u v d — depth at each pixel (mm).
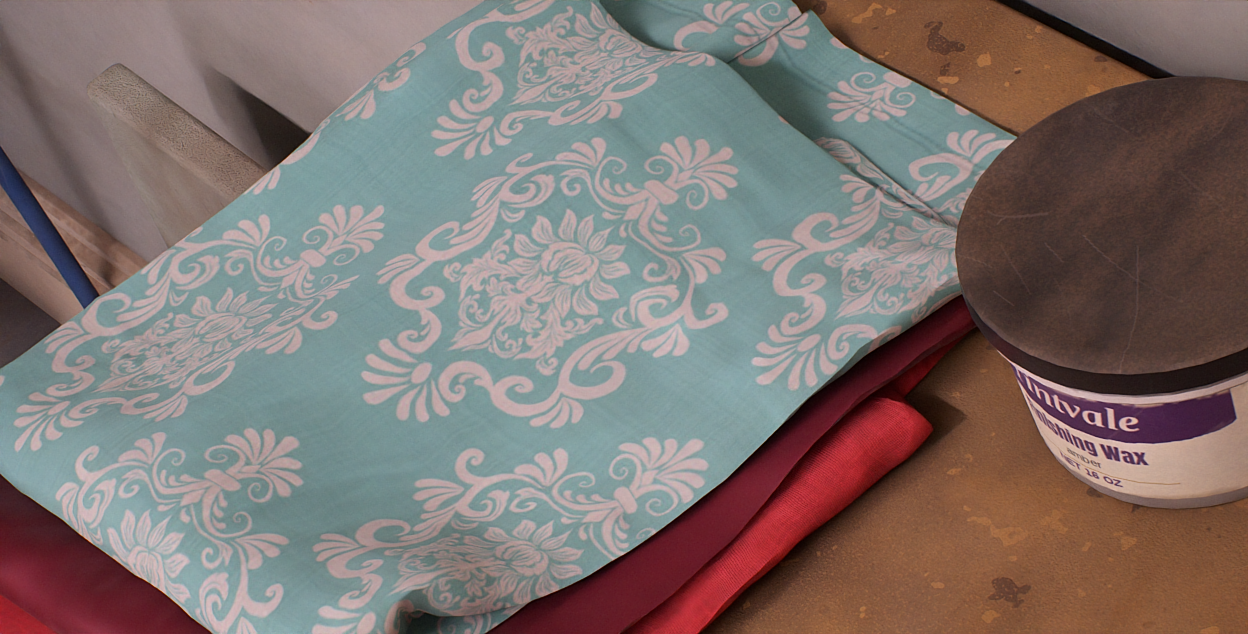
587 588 1021
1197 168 997
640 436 1047
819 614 1017
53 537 1078
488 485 1051
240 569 1021
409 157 1156
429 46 1194
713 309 1075
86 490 1064
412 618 1014
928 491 1037
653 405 1054
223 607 1017
